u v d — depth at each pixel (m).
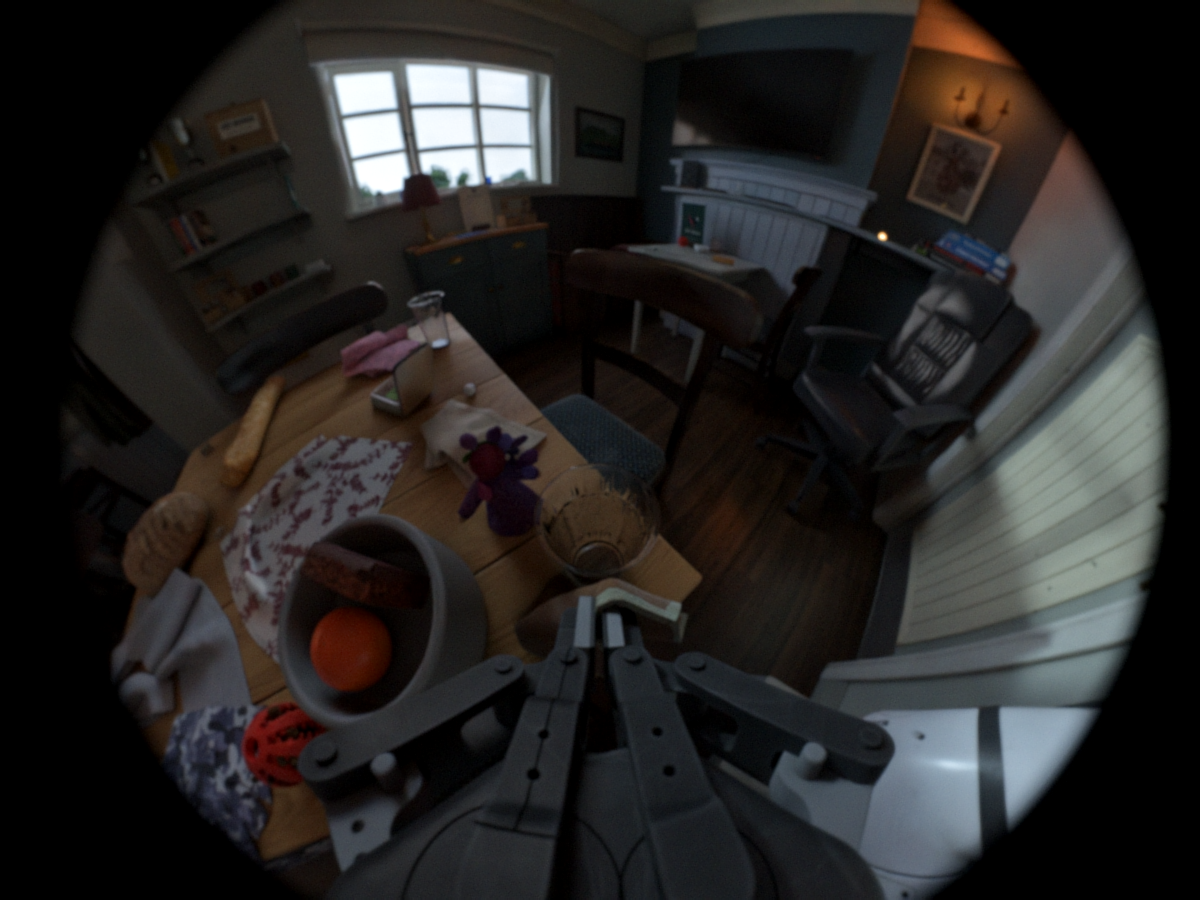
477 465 0.195
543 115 1.182
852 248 1.210
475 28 0.525
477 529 0.265
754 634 0.780
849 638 0.719
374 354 0.470
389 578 0.151
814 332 0.936
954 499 0.646
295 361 0.990
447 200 1.200
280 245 0.684
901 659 0.409
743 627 0.801
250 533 0.198
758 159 1.111
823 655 0.694
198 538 0.162
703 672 0.059
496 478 0.218
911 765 0.073
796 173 0.991
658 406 1.569
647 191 1.993
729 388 1.736
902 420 0.580
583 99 1.185
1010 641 0.175
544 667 0.062
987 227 0.535
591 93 1.173
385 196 0.946
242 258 0.564
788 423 1.537
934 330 0.695
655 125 1.507
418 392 0.363
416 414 0.379
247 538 0.189
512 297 1.656
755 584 0.907
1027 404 0.373
